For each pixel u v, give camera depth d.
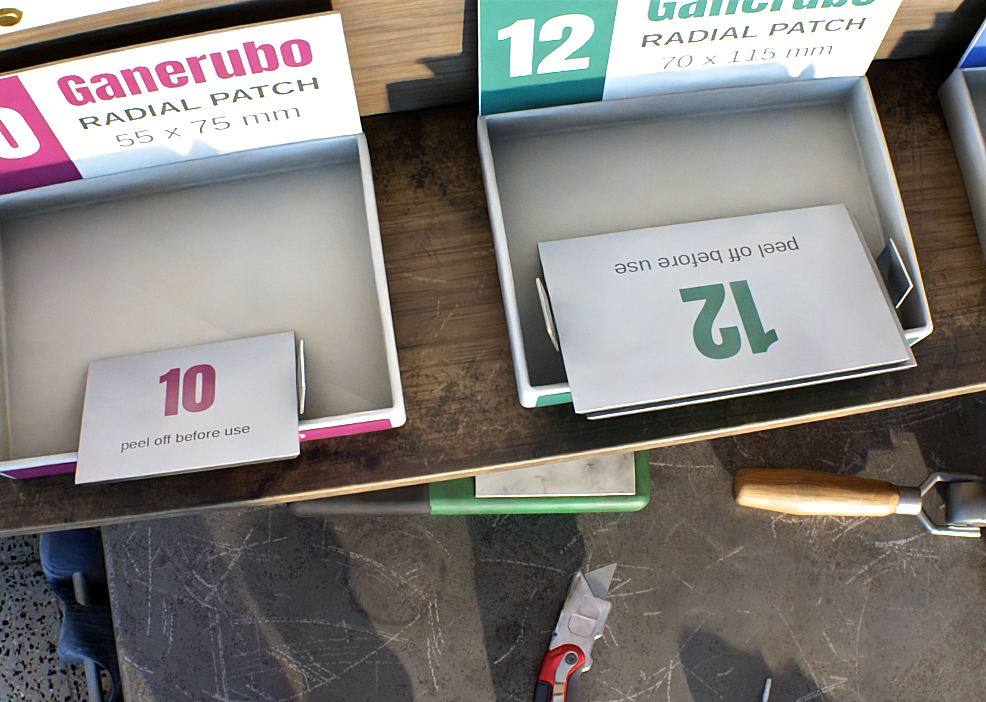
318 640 0.740
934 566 0.755
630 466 0.737
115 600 0.743
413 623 0.743
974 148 0.423
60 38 0.342
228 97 0.377
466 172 0.437
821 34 0.392
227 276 0.422
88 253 0.424
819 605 0.748
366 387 0.413
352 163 0.433
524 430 0.415
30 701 1.557
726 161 0.435
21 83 0.344
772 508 0.745
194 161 0.412
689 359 0.387
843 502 0.736
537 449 0.413
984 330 0.426
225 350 0.410
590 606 0.735
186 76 0.361
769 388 0.384
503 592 0.749
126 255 0.423
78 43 0.347
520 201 0.430
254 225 0.427
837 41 0.398
